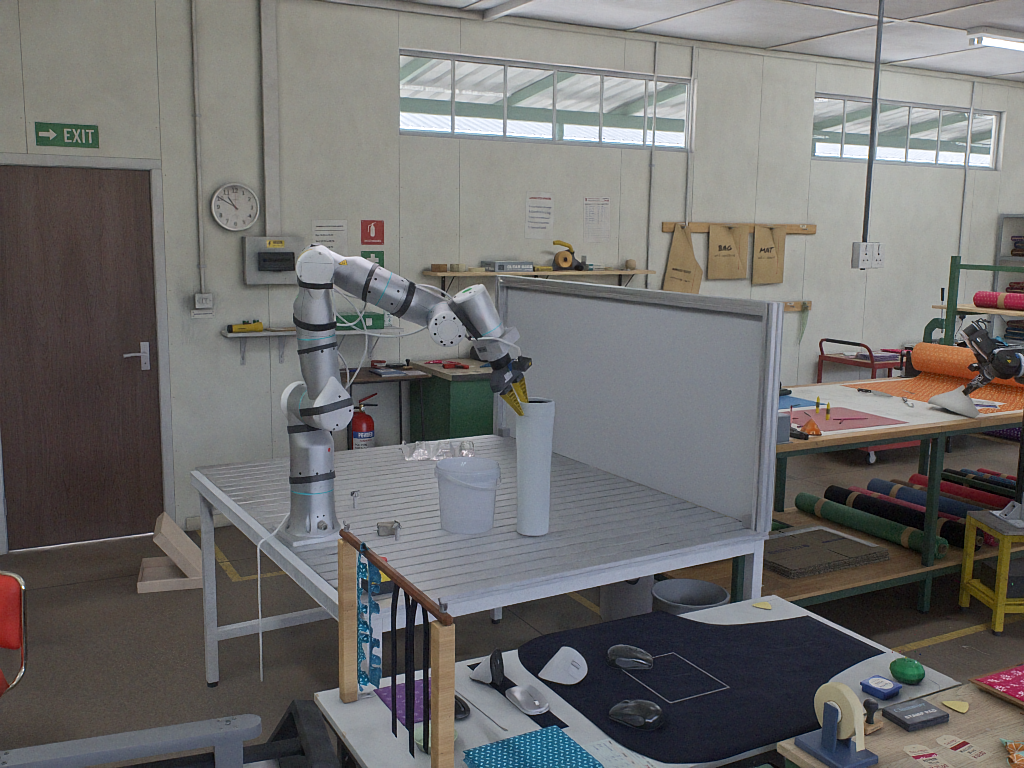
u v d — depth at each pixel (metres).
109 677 3.804
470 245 6.188
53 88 4.966
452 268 6.017
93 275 5.195
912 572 4.474
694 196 6.956
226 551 5.272
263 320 5.639
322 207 5.706
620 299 3.509
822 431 4.175
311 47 5.543
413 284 2.755
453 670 1.603
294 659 3.986
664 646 2.344
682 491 3.293
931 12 5.790
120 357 5.318
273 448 5.777
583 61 6.377
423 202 5.996
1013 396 5.128
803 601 4.168
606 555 2.733
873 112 4.645
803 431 4.107
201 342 5.493
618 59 6.499
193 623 4.326
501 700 2.067
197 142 5.310
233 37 5.338
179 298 5.403
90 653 4.011
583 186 6.514
